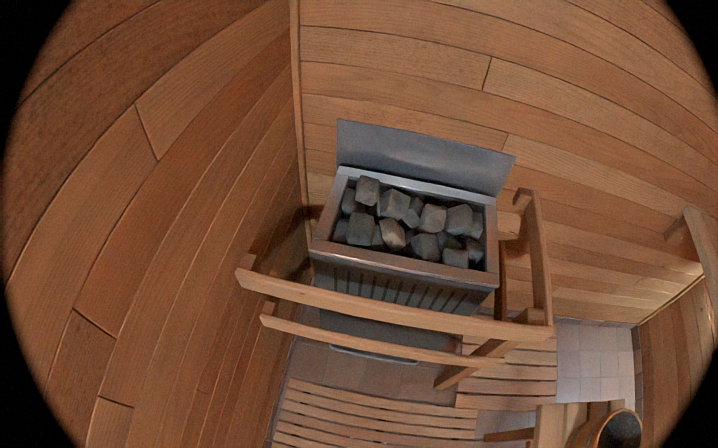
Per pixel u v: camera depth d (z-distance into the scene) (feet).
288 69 2.171
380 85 2.276
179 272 1.375
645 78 1.579
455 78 2.105
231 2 1.199
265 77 1.848
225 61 1.355
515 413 3.805
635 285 3.529
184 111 1.168
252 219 2.195
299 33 2.009
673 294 3.520
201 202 1.487
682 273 3.087
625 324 4.475
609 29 1.439
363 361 4.248
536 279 2.294
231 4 1.206
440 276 2.243
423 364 4.267
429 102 2.308
